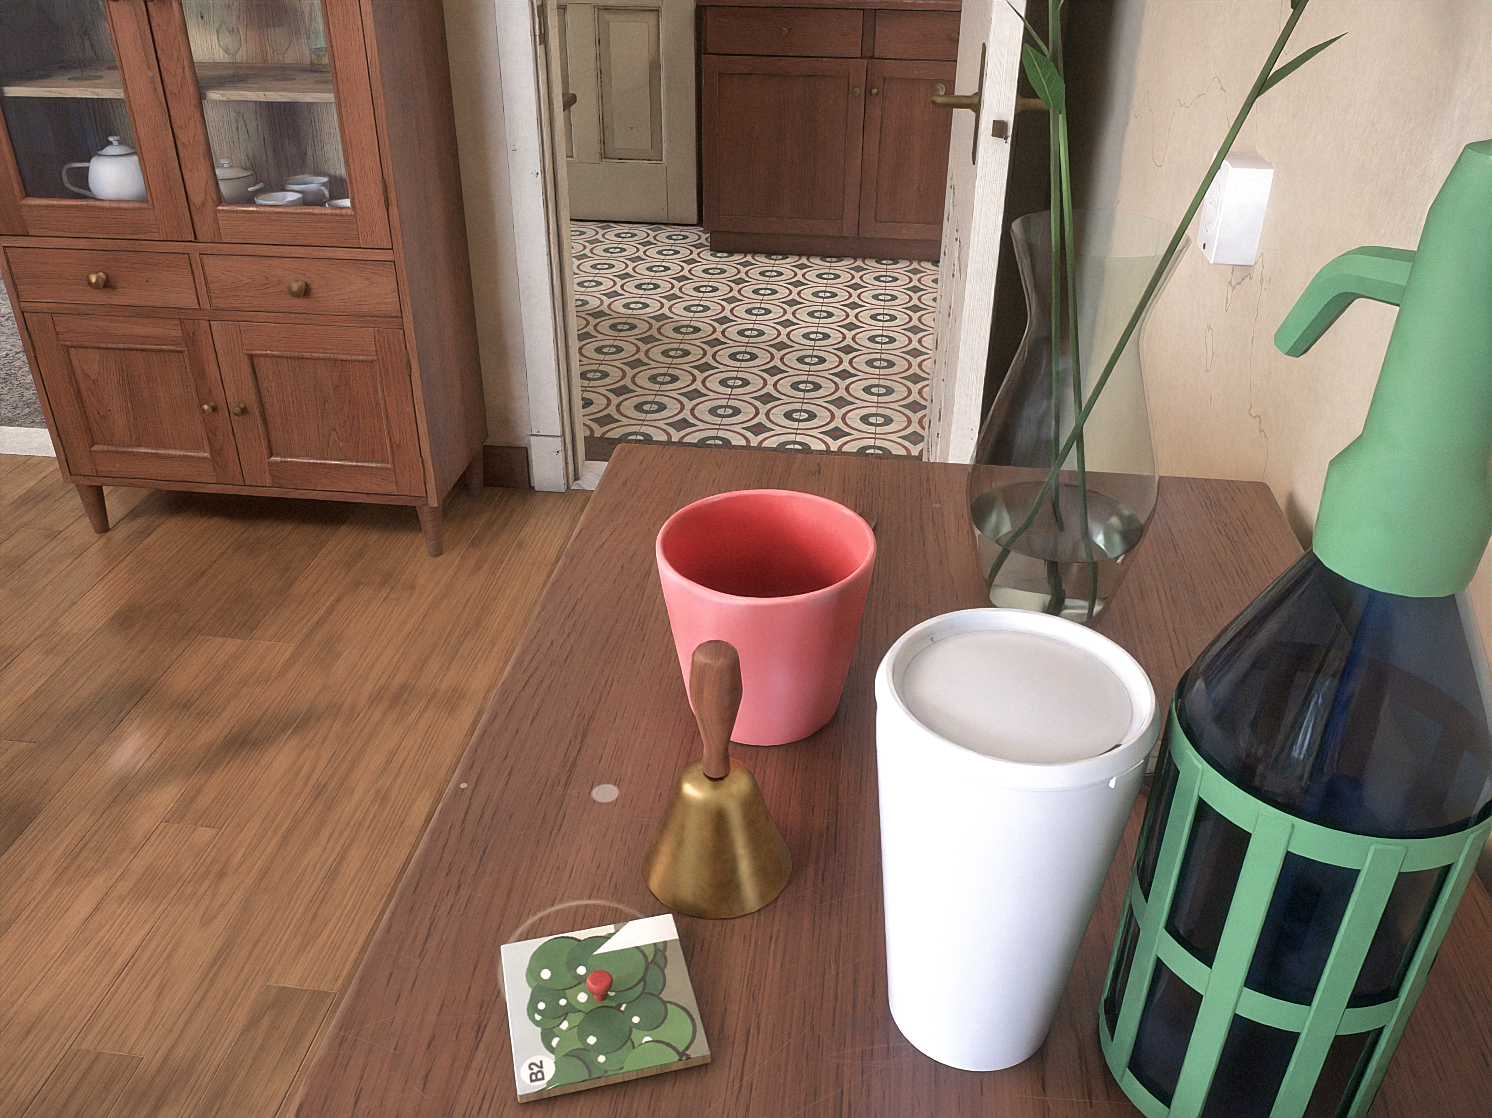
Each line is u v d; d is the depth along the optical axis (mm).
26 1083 1466
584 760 591
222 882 1758
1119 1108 429
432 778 1958
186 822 1864
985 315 1638
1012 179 2352
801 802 566
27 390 3323
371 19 2012
